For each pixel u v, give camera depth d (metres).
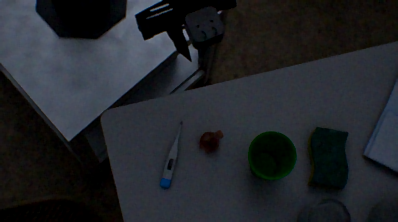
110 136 1.223
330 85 1.269
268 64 2.057
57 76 1.430
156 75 1.873
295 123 1.247
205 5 0.967
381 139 1.230
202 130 1.234
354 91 1.269
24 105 1.985
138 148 1.220
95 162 1.749
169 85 1.868
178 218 1.192
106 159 1.834
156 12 0.974
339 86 1.270
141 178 1.207
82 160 1.621
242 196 1.208
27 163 1.942
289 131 1.243
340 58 1.284
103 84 1.431
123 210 1.191
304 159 1.231
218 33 0.888
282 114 1.250
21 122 1.972
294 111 1.253
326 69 1.277
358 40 2.093
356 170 1.231
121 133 1.225
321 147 1.211
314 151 1.209
